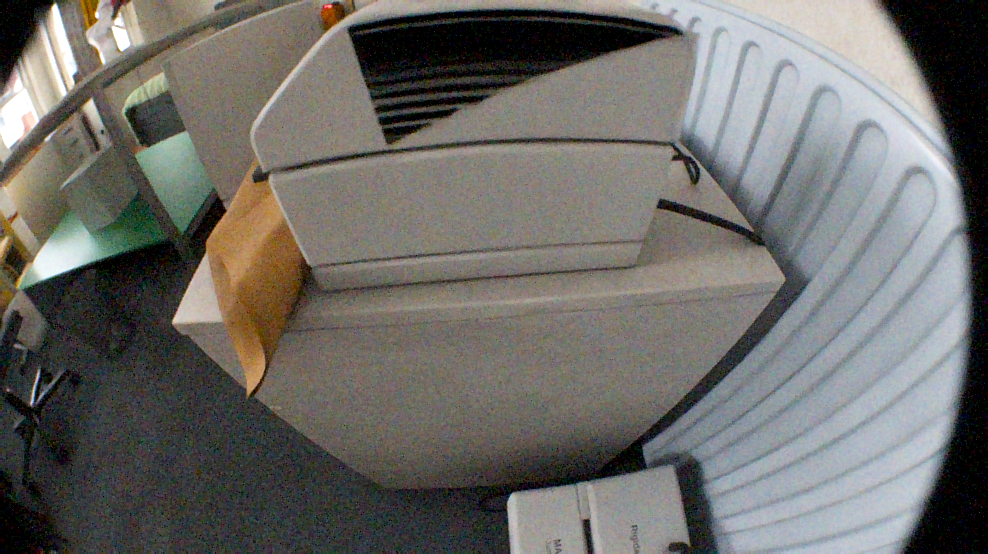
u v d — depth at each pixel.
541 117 0.123
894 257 0.111
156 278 1.147
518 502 0.347
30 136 0.427
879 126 0.100
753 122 0.232
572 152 0.134
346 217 0.153
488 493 0.667
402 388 0.257
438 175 0.140
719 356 0.258
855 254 0.146
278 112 0.111
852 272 0.153
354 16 0.089
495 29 0.096
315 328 0.193
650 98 0.115
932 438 0.062
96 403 0.774
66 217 1.326
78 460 0.626
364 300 0.188
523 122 0.124
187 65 0.475
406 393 0.264
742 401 0.291
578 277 0.190
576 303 0.186
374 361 0.224
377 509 0.651
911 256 0.093
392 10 0.089
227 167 0.682
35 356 0.893
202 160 0.638
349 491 0.675
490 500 0.657
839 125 0.136
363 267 0.179
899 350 0.107
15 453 0.545
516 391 0.270
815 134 0.167
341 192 0.143
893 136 0.089
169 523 0.576
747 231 0.193
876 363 0.128
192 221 0.982
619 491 0.337
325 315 0.184
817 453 0.176
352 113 0.116
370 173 0.137
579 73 0.109
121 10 1.779
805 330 0.207
